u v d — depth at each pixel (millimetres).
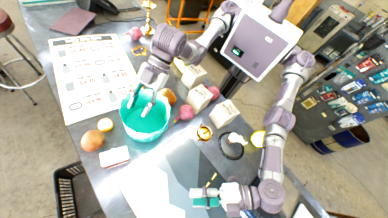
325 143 2031
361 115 1567
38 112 1435
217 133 704
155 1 3339
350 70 1504
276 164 445
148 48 896
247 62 787
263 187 391
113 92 662
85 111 584
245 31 707
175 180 542
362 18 3190
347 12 3320
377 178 2227
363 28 3287
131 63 794
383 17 3068
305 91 1975
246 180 617
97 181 477
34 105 1459
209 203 448
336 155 2251
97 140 485
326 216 623
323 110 1837
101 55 759
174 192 519
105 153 463
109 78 696
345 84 1579
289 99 599
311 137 2085
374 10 3239
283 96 609
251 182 608
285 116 552
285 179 533
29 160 1215
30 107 1439
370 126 2996
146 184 509
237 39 753
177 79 821
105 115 603
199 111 732
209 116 738
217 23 709
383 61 1232
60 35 766
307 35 3907
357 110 1585
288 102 597
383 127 3128
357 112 1584
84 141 469
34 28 744
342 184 1978
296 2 1620
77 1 925
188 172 570
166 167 558
